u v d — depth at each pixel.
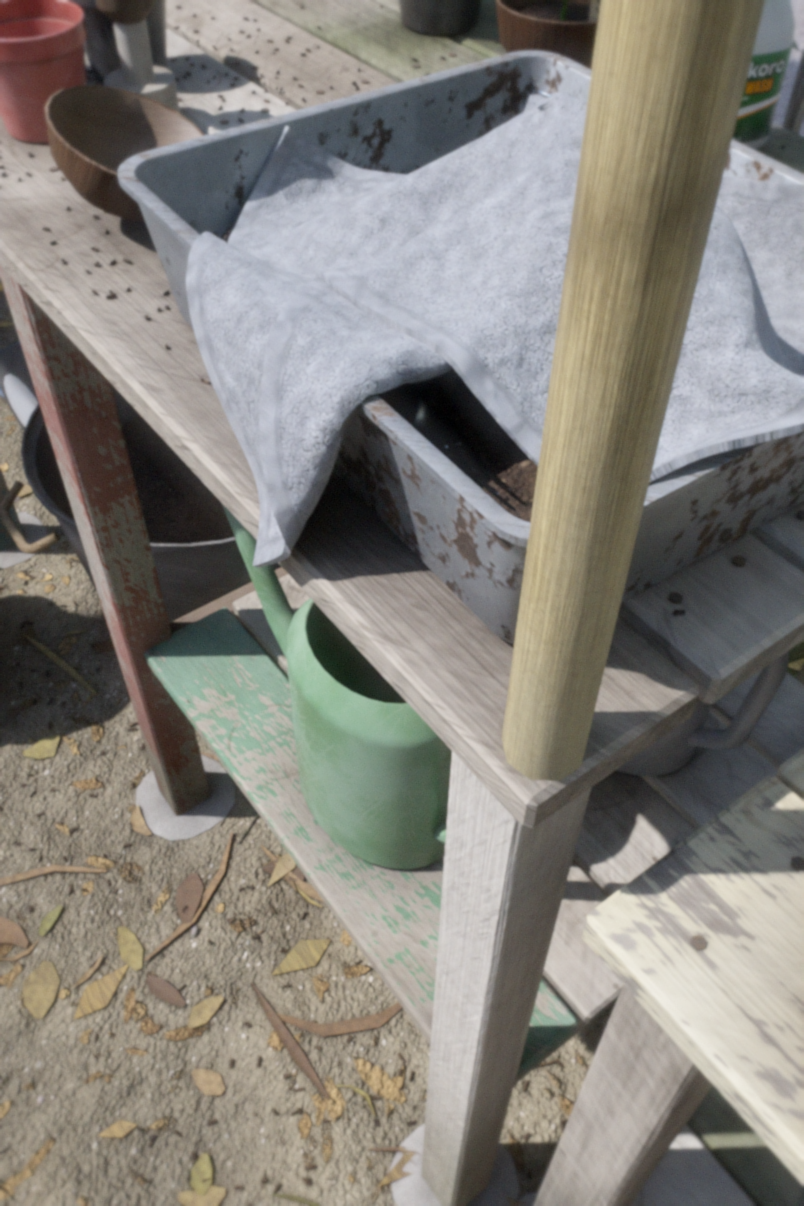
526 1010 0.715
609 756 0.446
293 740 1.055
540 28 0.845
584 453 0.306
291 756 1.042
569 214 0.480
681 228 0.253
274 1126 1.122
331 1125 1.123
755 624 0.492
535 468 0.504
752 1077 0.435
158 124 0.750
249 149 0.637
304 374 0.460
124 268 0.703
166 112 0.745
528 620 0.372
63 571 1.677
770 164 0.606
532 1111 1.134
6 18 0.821
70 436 0.904
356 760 0.844
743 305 0.457
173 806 1.353
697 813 1.002
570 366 0.291
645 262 0.259
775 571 0.516
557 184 0.493
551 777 0.431
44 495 1.350
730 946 0.473
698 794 1.017
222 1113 1.130
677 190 0.245
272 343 0.471
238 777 1.026
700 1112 0.879
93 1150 1.105
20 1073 1.157
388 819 0.892
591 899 0.941
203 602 1.386
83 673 1.537
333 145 0.668
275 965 1.242
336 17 1.022
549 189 0.494
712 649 0.482
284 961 1.241
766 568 0.517
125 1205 1.070
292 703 0.904
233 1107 1.135
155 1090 1.146
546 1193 0.823
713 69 0.225
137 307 0.671
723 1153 0.858
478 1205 1.067
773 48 0.765
